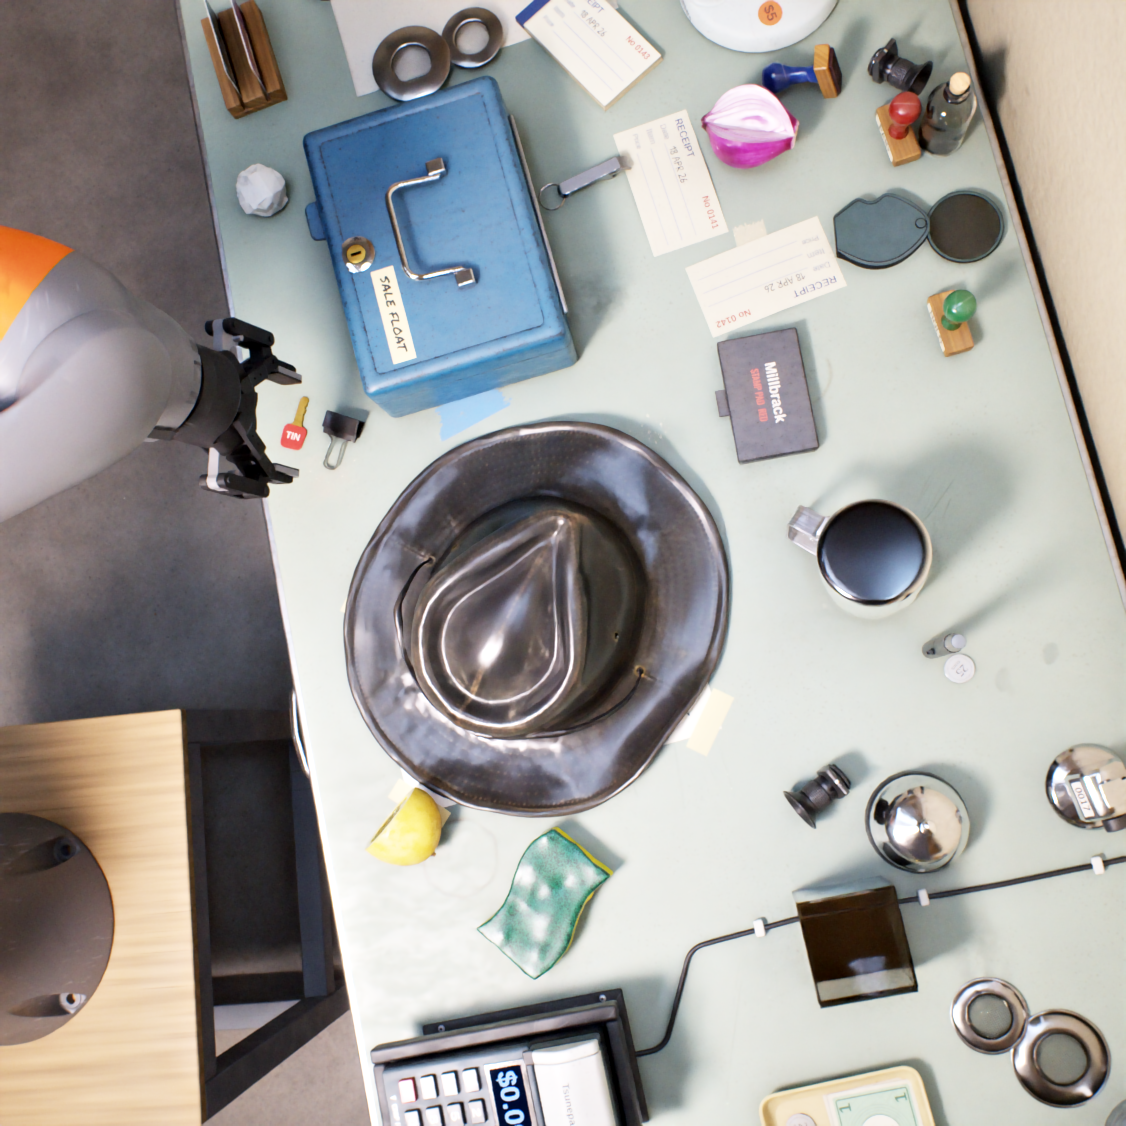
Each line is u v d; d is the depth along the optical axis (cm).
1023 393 105.4
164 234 202.7
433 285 104.8
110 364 73.7
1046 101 98.4
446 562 101.2
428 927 106.3
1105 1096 97.2
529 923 102.6
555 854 103.0
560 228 113.2
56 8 211.3
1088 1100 97.2
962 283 107.4
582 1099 90.9
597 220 112.8
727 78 112.9
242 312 116.4
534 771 106.2
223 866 187.1
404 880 107.1
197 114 120.2
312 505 112.9
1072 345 105.4
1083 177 94.4
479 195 105.3
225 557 193.7
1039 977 99.0
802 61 112.1
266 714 157.6
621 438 107.2
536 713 95.8
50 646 195.8
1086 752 100.0
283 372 103.3
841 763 103.4
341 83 118.2
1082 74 90.1
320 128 117.9
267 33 119.6
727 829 103.9
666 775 105.2
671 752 105.4
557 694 95.3
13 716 195.0
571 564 94.8
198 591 193.6
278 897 185.3
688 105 113.1
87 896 128.2
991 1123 98.1
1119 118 85.6
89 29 209.9
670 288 111.0
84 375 72.7
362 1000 106.2
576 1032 96.2
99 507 197.8
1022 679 102.3
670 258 111.3
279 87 116.7
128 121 206.5
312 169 107.7
